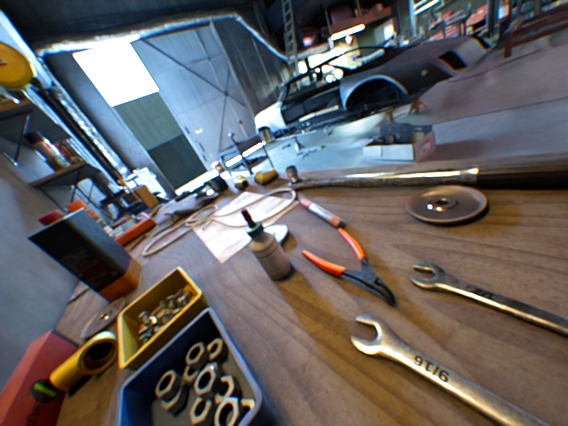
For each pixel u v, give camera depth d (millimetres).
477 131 2112
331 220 315
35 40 4650
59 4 5019
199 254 448
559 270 155
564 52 2885
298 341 195
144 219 836
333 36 8229
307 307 222
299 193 491
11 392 230
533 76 2657
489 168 241
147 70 6388
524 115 1984
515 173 224
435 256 208
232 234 458
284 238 347
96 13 5420
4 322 381
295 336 201
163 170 8247
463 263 190
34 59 3723
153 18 6155
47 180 972
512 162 230
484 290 160
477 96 2913
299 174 610
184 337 216
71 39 4920
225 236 466
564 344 124
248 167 2974
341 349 174
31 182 936
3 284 438
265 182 659
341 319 195
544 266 161
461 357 139
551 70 2573
